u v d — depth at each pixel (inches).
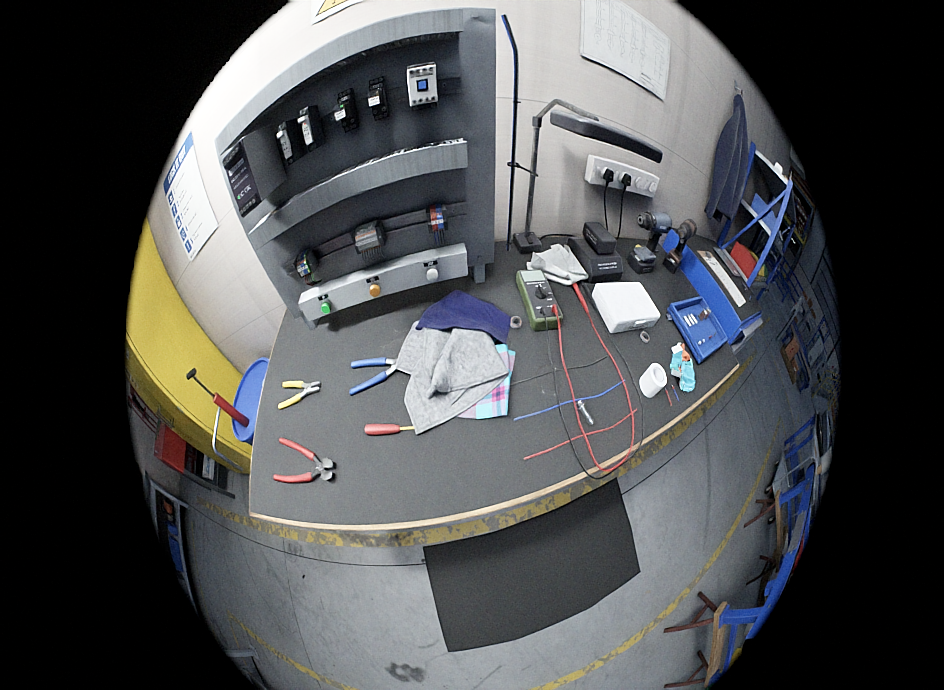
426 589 33.58
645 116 15.76
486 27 6.23
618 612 27.29
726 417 46.91
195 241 8.88
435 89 8.22
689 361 18.89
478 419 17.46
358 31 3.49
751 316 20.36
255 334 26.73
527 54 11.56
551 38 9.65
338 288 18.37
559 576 34.32
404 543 38.44
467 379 18.31
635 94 13.51
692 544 30.74
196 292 13.52
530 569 35.71
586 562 35.01
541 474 15.24
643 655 17.46
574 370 19.44
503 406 17.34
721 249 32.50
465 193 16.91
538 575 34.90
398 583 33.70
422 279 20.76
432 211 16.22
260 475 13.51
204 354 18.84
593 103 15.84
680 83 8.83
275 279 15.85
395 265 19.13
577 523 39.69
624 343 20.89
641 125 17.05
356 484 14.62
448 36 6.26
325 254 16.71
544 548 37.80
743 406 47.44
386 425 16.54
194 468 31.04
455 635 28.07
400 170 12.17
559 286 24.89
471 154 14.40
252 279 20.11
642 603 26.82
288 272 16.08
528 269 25.93
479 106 11.44
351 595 30.32
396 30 4.47
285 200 11.31
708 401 50.95
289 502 12.93
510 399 18.24
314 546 34.72
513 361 19.88
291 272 16.09
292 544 33.37
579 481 44.61
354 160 11.94
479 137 13.41
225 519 28.36
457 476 15.31
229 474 37.48
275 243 13.39
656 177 22.08
